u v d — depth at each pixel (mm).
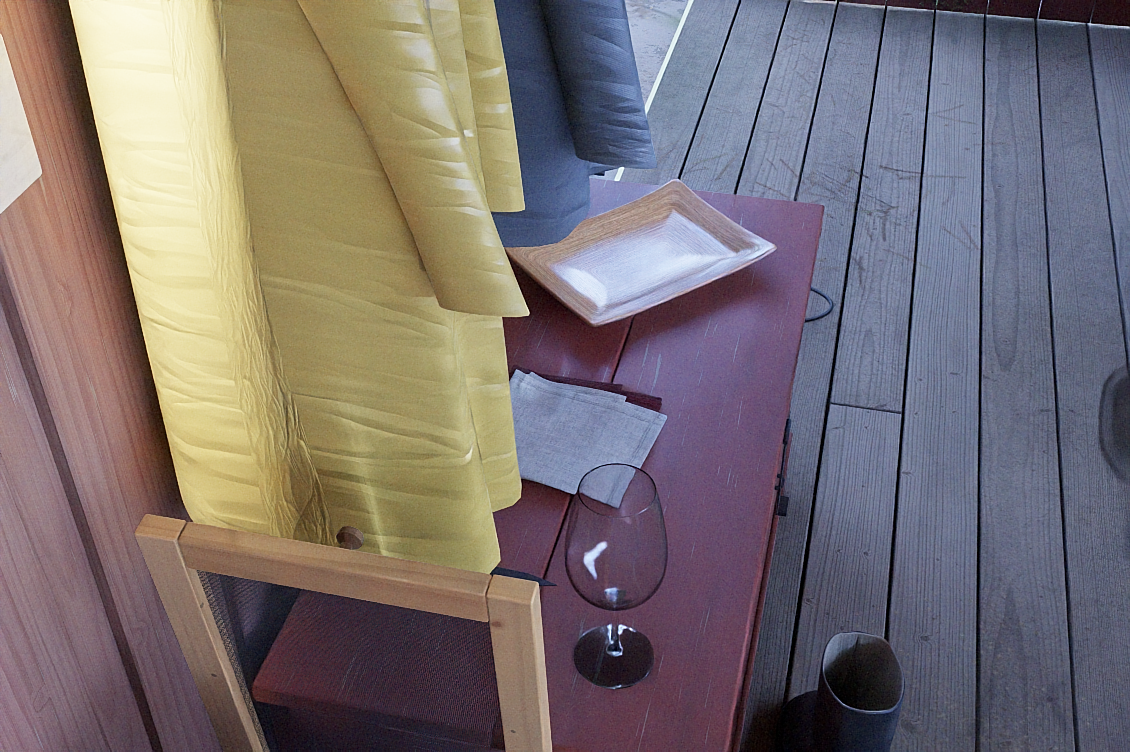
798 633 1838
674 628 1228
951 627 1844
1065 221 2629
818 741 1399
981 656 1805
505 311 812
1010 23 3323
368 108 749
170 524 875
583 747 1129
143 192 845
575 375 1513
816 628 1845
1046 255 2539
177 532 870
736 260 1646
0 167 757
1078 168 2783
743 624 1231
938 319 2387
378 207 810
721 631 1225
